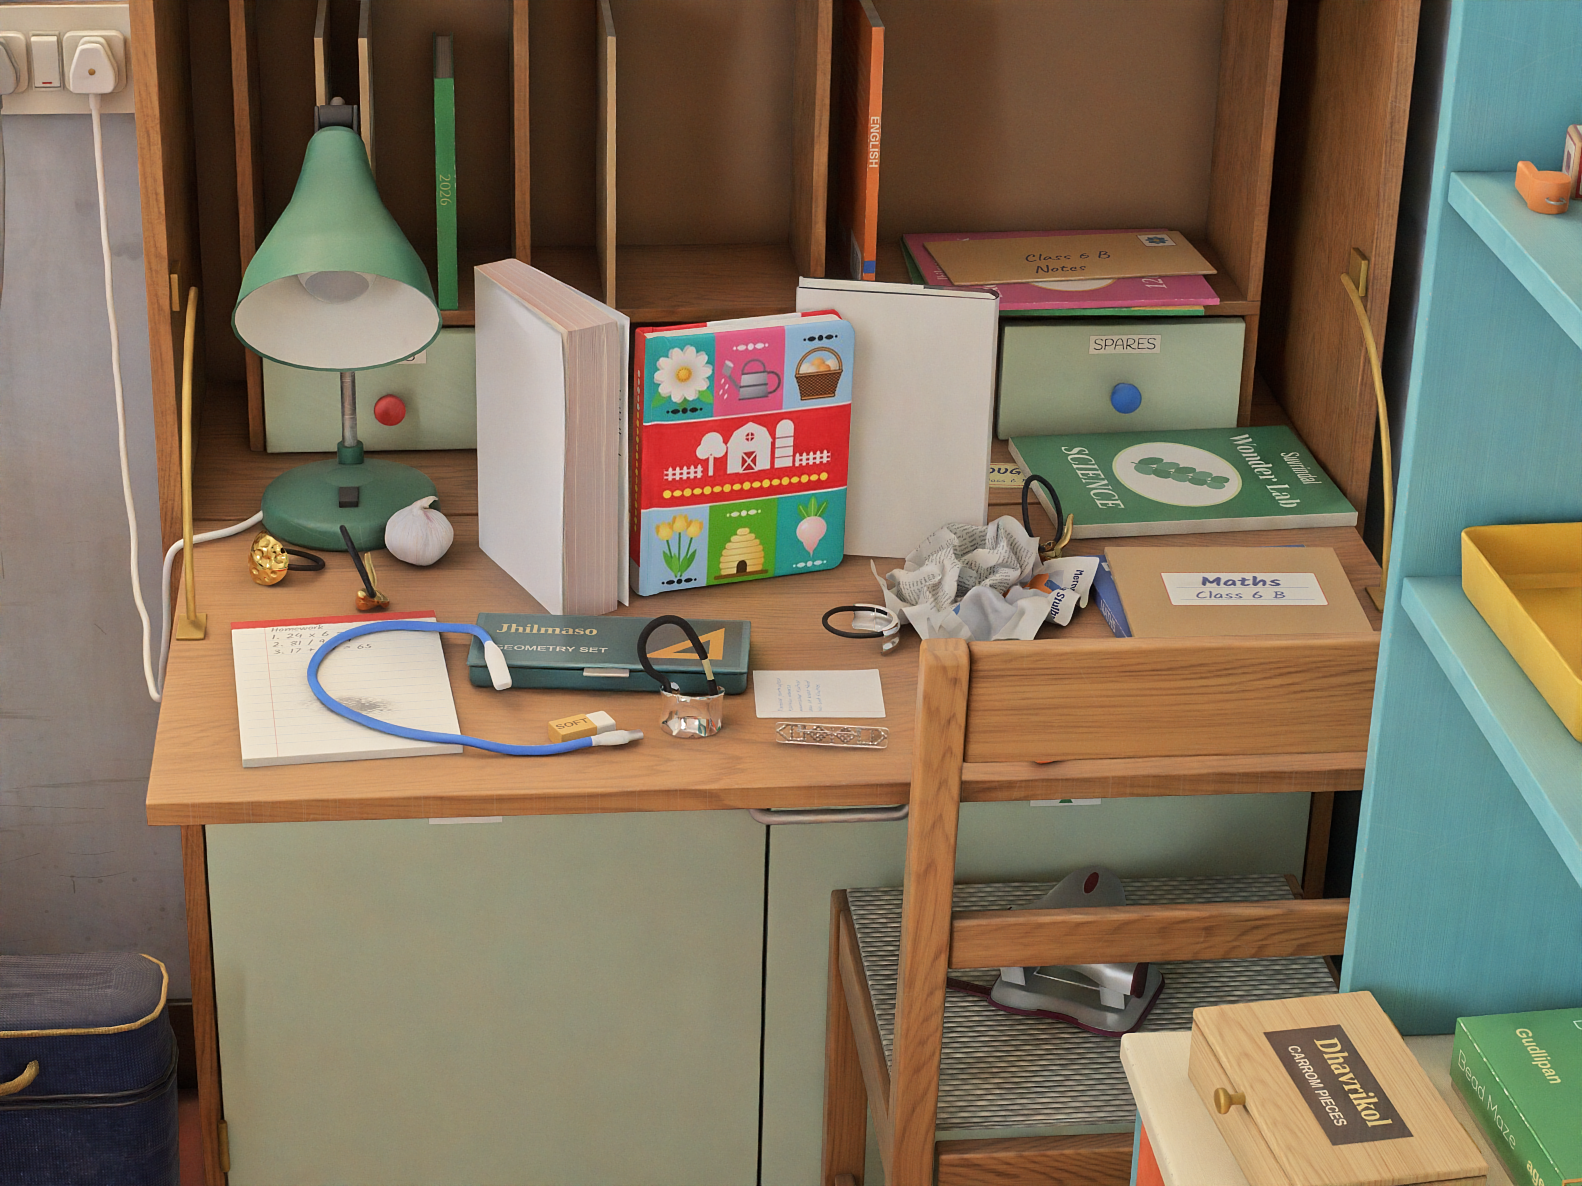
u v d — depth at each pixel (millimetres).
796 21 2678
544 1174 2787
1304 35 2680
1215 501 2562
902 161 2754
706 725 2202
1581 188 1734
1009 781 2161
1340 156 2582
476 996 2702
